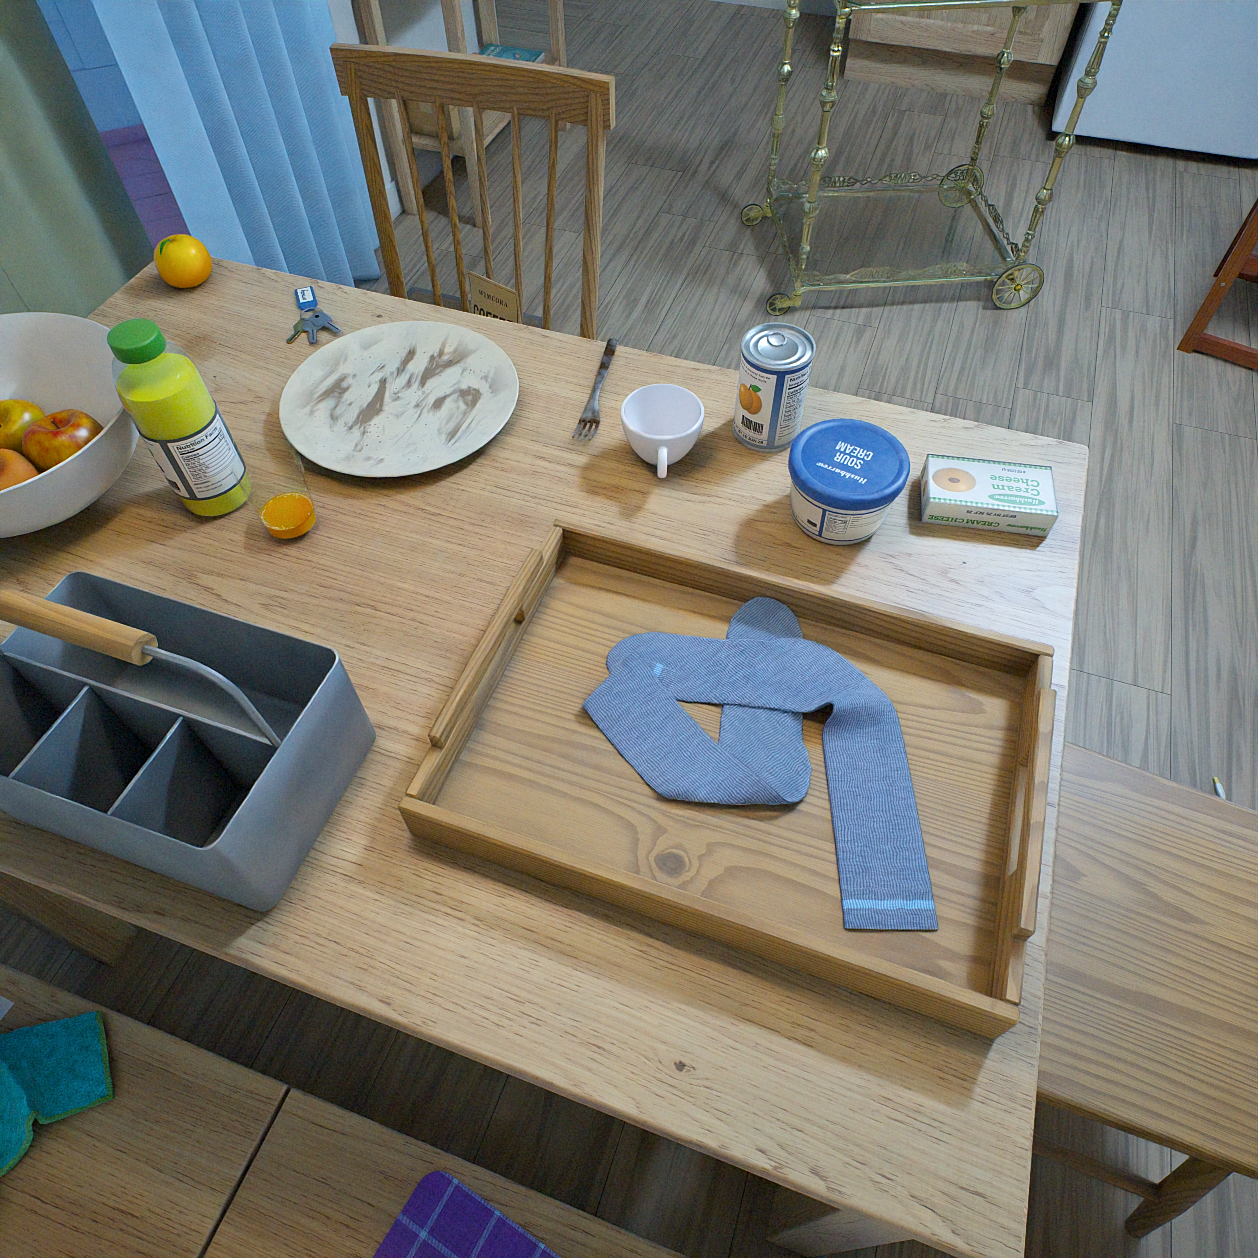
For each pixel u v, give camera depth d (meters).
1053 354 2.277
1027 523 0.895
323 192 2.163
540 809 0.724
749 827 0.713
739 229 2.631
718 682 0.789
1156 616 1.789
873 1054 0.625
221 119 1.833
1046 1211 1.209
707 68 3.255
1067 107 2.804
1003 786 0.732
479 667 0.741
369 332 1.080
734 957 0.665
